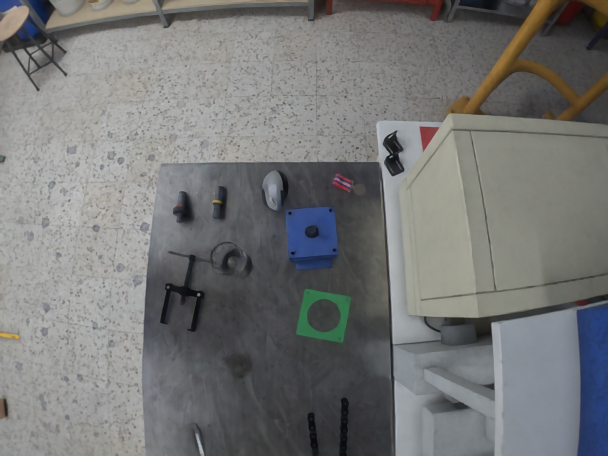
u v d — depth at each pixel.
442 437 0.701
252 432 0.773
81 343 1.578
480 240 0.546
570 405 0.324
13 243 1.749
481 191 0.579
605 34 2.467
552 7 1.228
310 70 2.295
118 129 2.080
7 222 1.795
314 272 0.944
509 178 0.590
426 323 0.895
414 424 0.795
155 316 0.872
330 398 0.819
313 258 0.916
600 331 0.318
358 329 0.891
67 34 2.409
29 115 2.103
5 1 1.930
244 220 0.989
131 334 1.629
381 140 1.103
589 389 0.314
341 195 1.029
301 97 2.211
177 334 0.859
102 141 2.044
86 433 1.378
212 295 0.906
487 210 0.565
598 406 0.289
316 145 2.088
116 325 1.639
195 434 0.754
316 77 2.275
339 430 0.786
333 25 2.465
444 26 2.531
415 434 0.783
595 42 2.492
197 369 0.828
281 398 0.813
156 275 0.915
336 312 0.906
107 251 1.788
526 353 0.352
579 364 0.344
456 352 0.693
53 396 1.432
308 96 2.216
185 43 2.361
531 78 2.394
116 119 2.107
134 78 2.235
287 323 0.889
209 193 1.014
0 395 1.357
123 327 1.639
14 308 1.597
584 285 0.519
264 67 2.292
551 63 2.478
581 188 0.590
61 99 2.159
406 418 0.801
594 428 0.282
